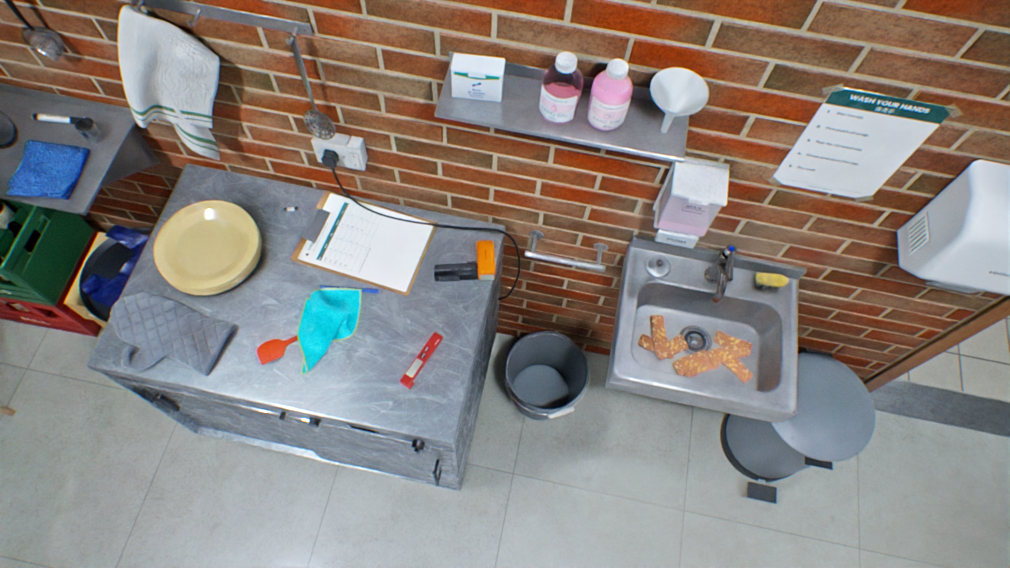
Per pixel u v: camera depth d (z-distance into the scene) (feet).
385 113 5.099
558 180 5.392
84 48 5.118
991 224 4.176
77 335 8.361
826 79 3.965
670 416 8.203
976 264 4.402
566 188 5.466
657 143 4.241
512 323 8.182
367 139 5.422
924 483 7.972
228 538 7.435
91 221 8.021
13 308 8.204
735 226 5.463
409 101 4.900
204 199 6.034
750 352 6.028
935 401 8.402
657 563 7.489
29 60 5.400
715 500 7.801
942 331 6.302
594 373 8.399
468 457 7.905
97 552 7.327
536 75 4.391
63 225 7.385
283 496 7.644
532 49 4.231
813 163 4.609
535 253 6.083
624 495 7.787
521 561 7.446
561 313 7.636
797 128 4.361
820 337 6.884
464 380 5.412
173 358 5.363
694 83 4.038
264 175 6.255
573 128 4.267
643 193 5.317
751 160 4.721
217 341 5.361
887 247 5.318
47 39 5.067
